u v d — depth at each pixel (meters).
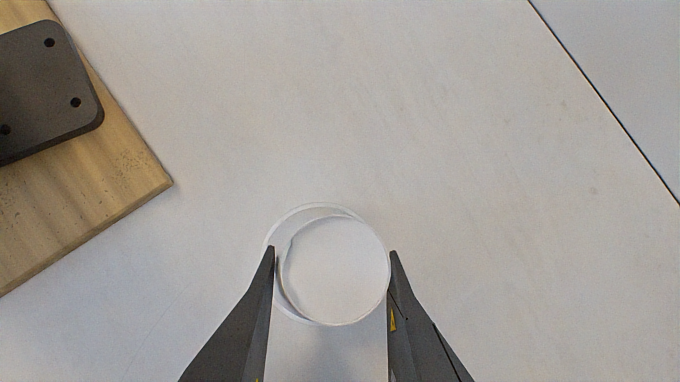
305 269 0.191
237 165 0.278
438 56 0.308
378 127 0.294
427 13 0.311
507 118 0.309
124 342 0.254
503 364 0.285
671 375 0.301
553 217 0.304
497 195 0.300
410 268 0.284
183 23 0.285
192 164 0.274
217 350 0.150
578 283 0.300
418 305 0.174
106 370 0.251
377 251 0.196
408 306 0.173
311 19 0.298
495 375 0.283
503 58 0.315
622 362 0.297
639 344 0.300
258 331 0.168
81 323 0.252
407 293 0.179
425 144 0.298
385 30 0.305
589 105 0.320
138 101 0.274
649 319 0.304
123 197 0.253
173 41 0.282
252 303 0.168
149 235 0.264
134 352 0.254
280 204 0.278
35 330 0.248
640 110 0.301
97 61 0.274
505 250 0.295
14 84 0.243
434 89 0.304
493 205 0.299
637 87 0.292
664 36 0.256
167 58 0.280
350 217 0.190
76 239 0.246
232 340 0.154
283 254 0.184
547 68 0.319
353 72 0.297
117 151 0.256
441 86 0.305
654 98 0.286
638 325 0.302
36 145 0.241
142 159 0.257
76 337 0.251
